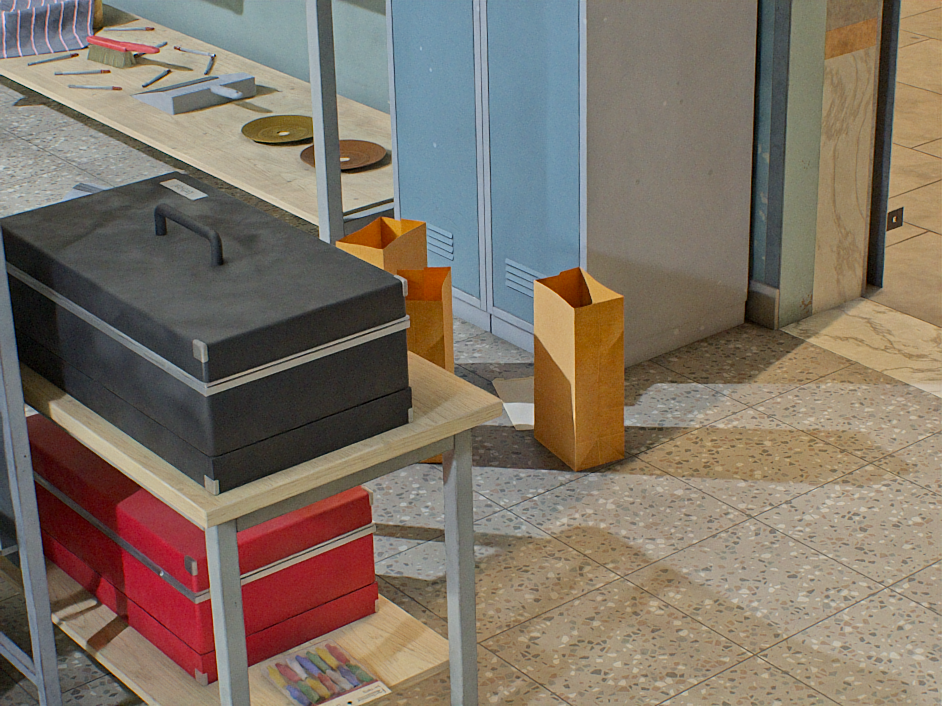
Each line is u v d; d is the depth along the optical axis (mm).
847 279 4305
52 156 5307
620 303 3590
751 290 4227
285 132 4936
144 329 2512
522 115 3925
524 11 3832
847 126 4147
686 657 3127
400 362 2606
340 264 2620
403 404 2632
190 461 2513
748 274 4238
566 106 3812
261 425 2497
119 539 2929
